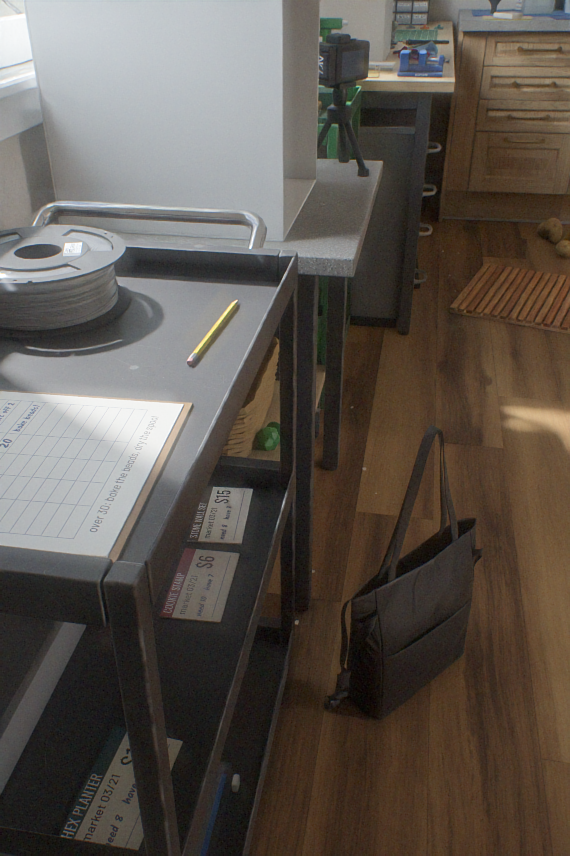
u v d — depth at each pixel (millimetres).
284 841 1162
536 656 1458
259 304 942
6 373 791
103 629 939
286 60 1379
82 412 716
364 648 1243
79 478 627
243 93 1082
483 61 3378
